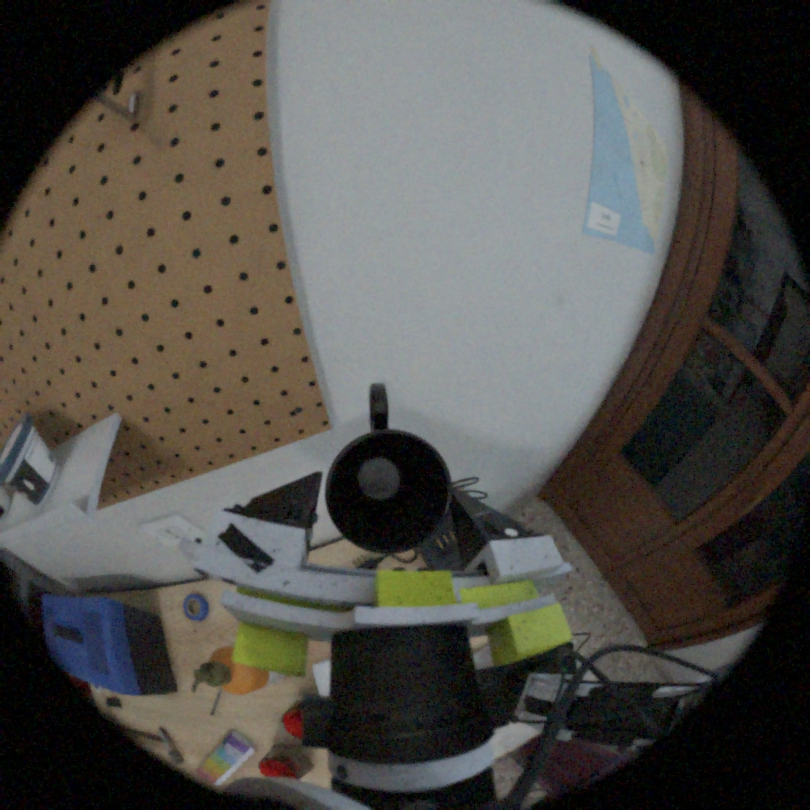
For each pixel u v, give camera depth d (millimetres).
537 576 105
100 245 69
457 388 347
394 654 58
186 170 76
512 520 139
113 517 204
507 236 222
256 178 101
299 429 242
